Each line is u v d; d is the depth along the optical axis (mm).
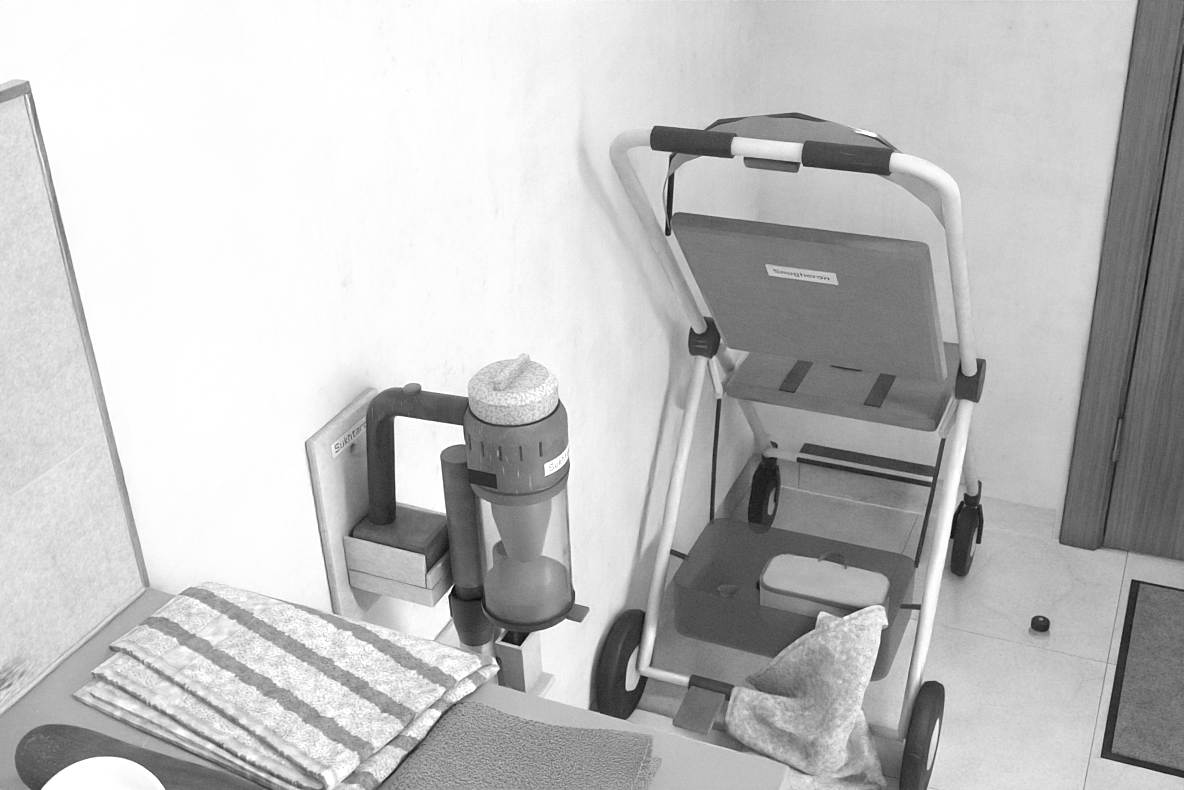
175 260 1127
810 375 2269
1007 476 2650
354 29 1304
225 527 1249
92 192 1029
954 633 2437
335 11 1272
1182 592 2499
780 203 2586
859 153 1612
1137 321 2403
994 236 2443
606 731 942
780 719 2118
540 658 1809
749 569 2345
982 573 2587
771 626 2115
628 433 2168
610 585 2208
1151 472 2523
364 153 1355
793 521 2765
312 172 1281
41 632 1036
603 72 1850
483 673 1015
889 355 2070
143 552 1150
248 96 1177
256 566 1303
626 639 2189
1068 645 2395
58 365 1007
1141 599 2486
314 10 1242
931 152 2420
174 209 1115
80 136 1008
